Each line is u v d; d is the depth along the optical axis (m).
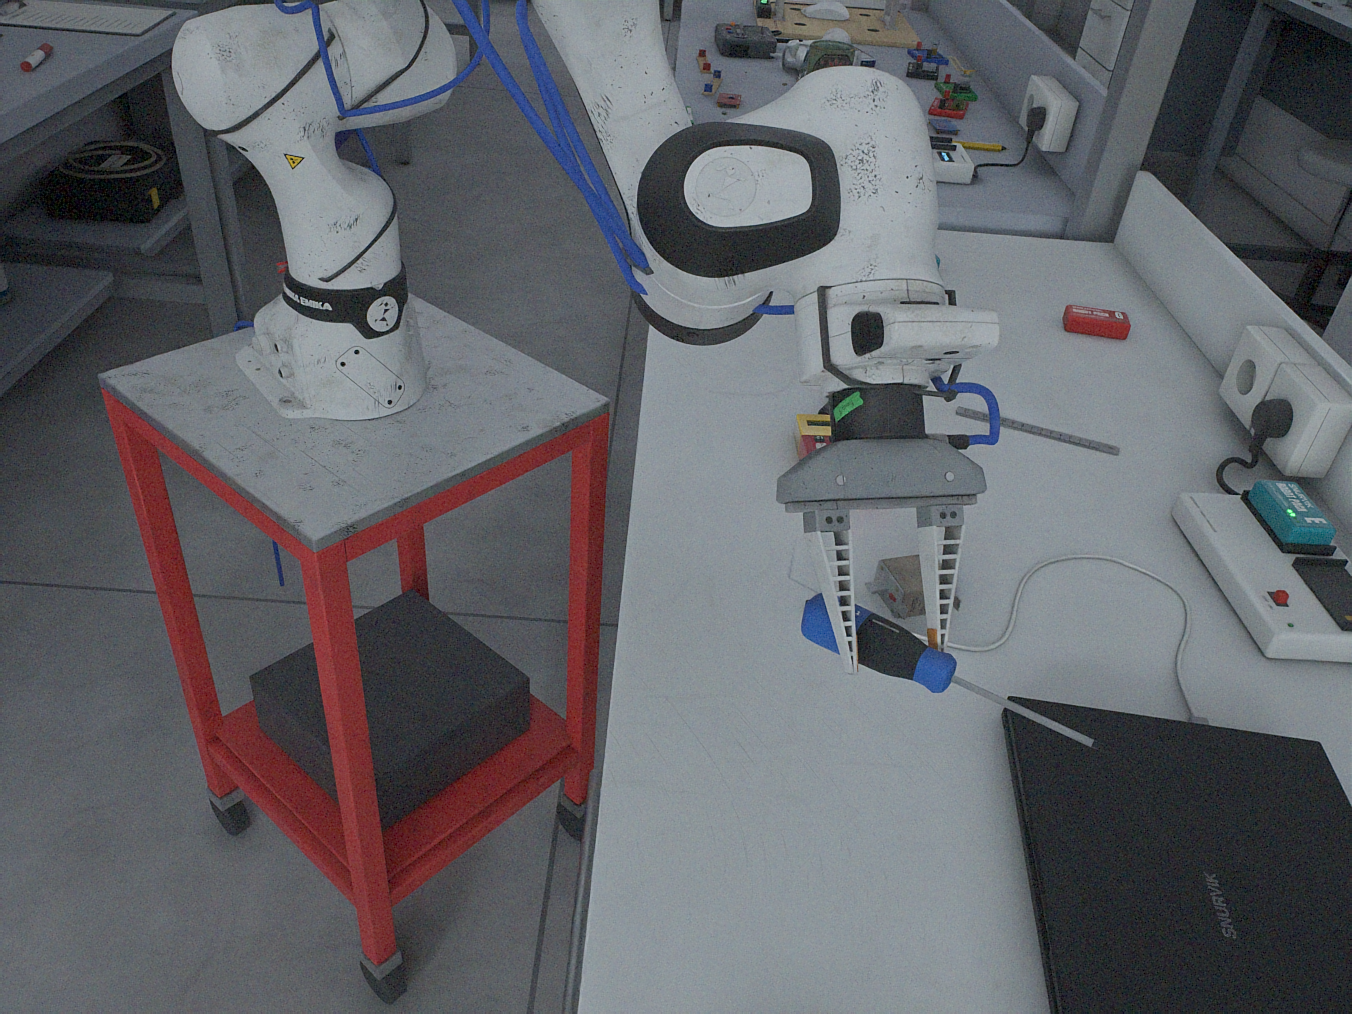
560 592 2.096
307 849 1.352
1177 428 1.170
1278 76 4.297
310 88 0.935
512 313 3.077
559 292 3.216
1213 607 0.919
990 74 2.339
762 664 0.819
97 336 2.782
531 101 4.828
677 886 0.655
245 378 1.178
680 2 6.886
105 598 1.987
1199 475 1.093
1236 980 0.607
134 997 1.388
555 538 2.235
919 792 0.729
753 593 0.887
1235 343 1.254
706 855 0.675
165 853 1.561
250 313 2.846
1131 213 1.565
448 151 4.184
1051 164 1.914
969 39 2.536
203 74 0.896
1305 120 4.089
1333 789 0.728
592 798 0.820
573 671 1.430
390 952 1.357
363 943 1.346
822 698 0.794
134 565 2.068
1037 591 0.918
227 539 2.152
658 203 0.589
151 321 2.871
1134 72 1.500
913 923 0.647
